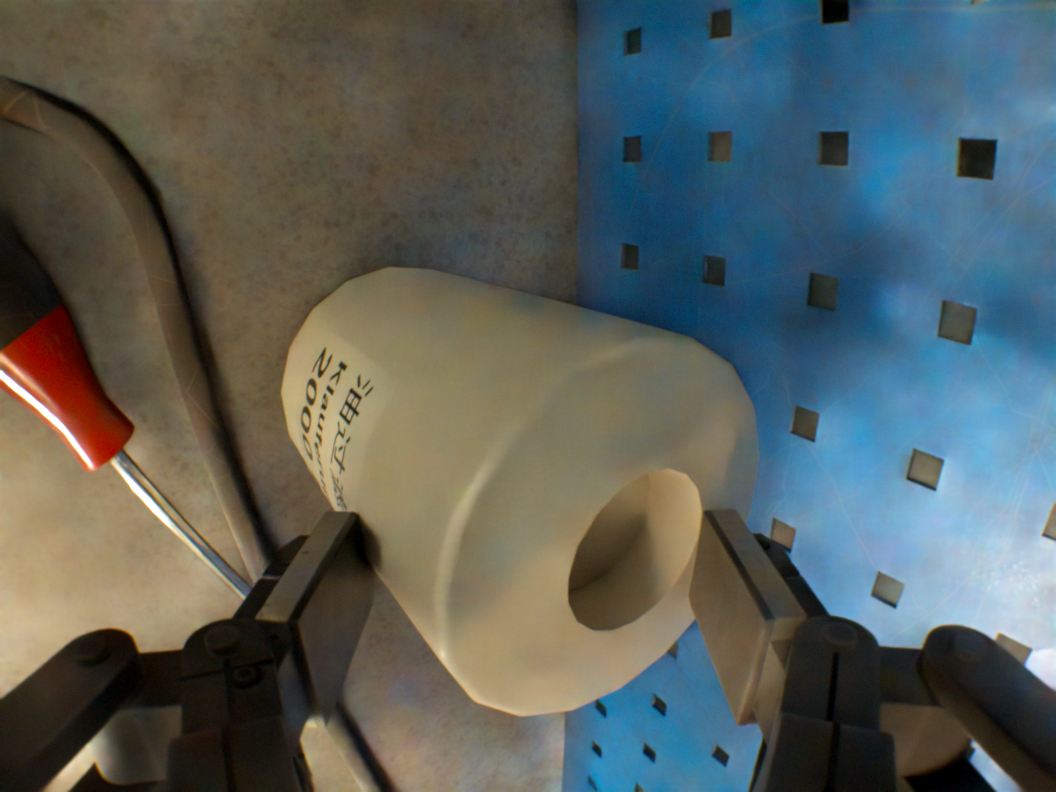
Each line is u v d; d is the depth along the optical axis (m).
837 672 0.061
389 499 0.093
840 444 0.146
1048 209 0.090
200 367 0.150
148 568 0.162
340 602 0.092
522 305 0.110
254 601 0.083
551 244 0.217
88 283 0.132
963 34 0.094
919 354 0.123
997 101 0.092
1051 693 0.051
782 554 0.097
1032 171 0.091
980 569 0.115
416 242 0.187
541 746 0.314
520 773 0.312
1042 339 0.096
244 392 0.168
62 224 0.124
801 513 0.161
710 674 0.206
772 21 0.131
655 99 0.174
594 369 0.082
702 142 0.163
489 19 0.175
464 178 0.189
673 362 0.091
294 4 0.140
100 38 0.115
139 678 0.062
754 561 0.088
